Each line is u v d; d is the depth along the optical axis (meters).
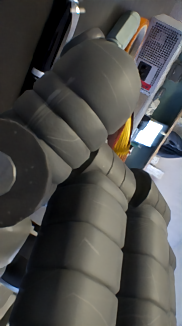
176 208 5.249
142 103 1.797
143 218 0.070
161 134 3.002
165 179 5.035
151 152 3.159
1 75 0.163
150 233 0.066
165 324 0.057
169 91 2.744
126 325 0.053
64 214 0.052
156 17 0.474
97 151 0.060
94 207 0.052
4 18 0.139
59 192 0.057
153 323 0.054
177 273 4.859
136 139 2.903
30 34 0.167
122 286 0.059
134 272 0.060
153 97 2.299
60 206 0.054
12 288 0.263
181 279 4.561
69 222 0.051
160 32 0.526
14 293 0.594
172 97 2.761
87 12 0.224
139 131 2.834
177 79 2.175
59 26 0.174
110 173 0.062
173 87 2.710
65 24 0.175
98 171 0.058
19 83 0.187
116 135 0.614
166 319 0.058
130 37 0.305
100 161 0.060
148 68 0.523
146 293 0.057
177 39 0.499
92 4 0.224
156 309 0.056
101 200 0.054
